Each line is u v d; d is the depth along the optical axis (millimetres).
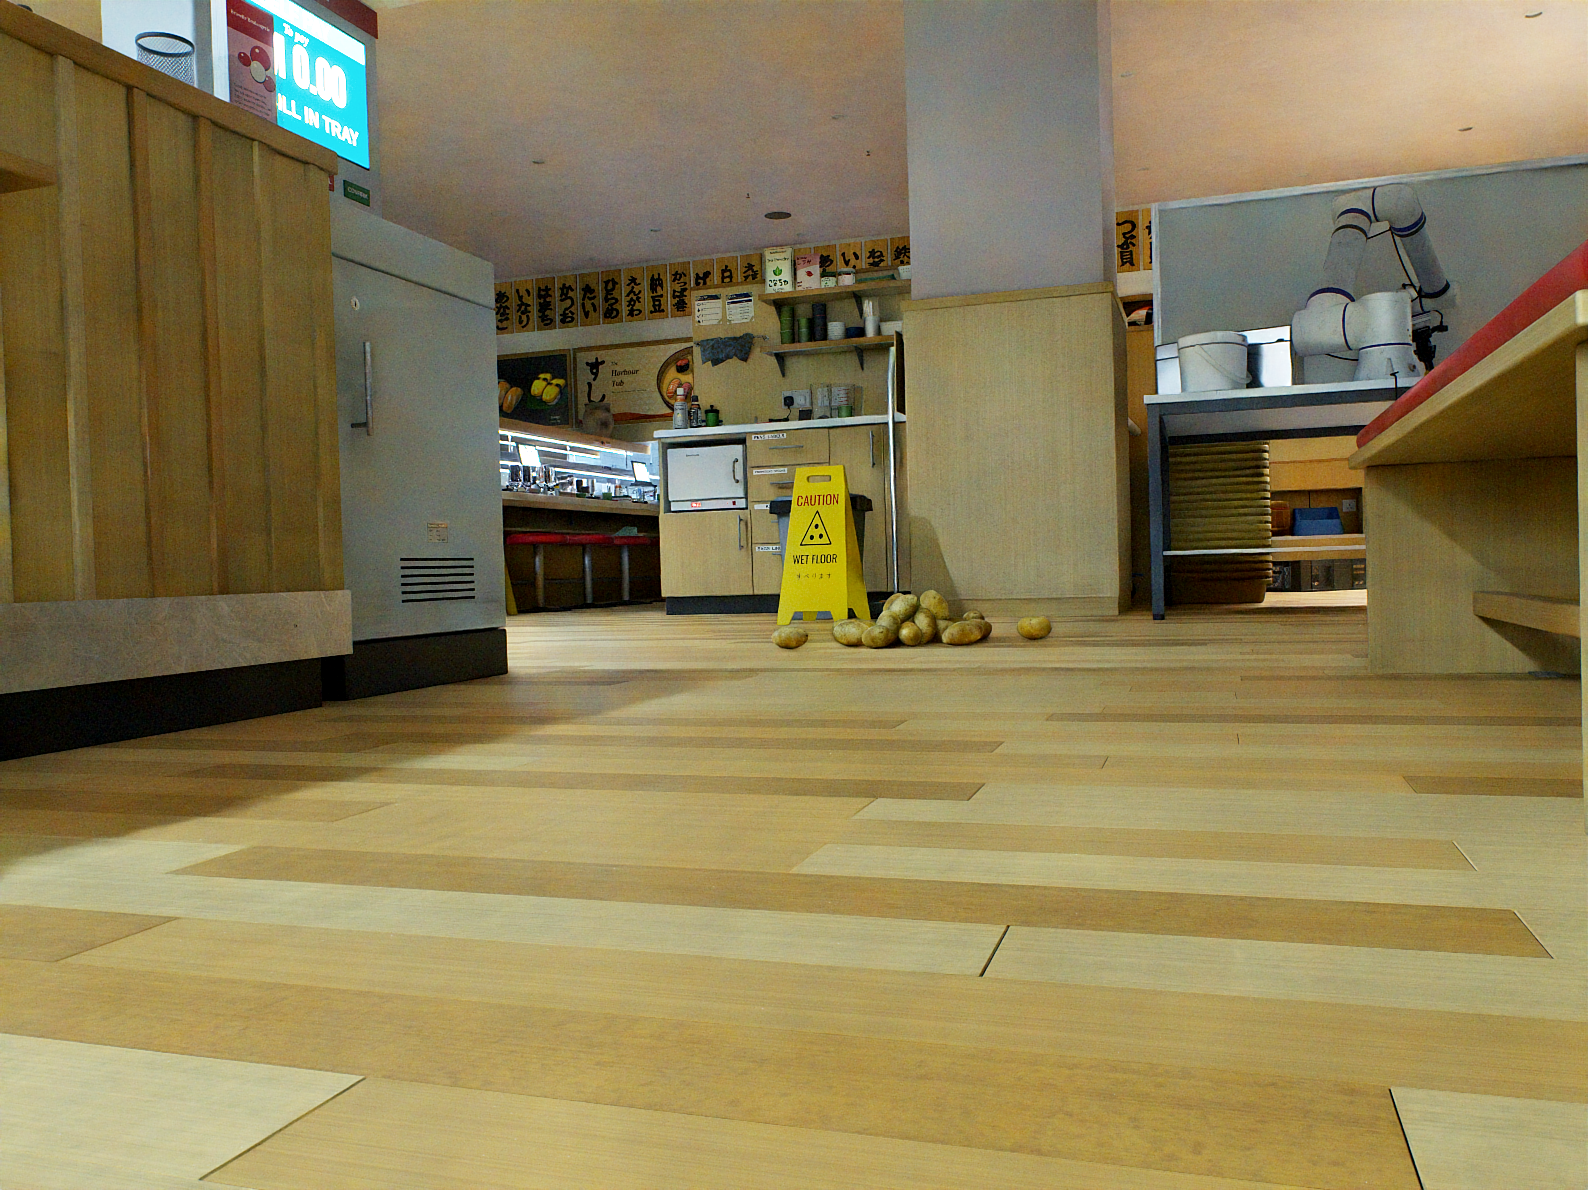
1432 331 4984
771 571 5979
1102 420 4719
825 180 8456
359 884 891
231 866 960
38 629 1587
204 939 764
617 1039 580
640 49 6247
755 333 6501
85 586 1656
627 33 6057
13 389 1575
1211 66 6686
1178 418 4730
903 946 708
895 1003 616
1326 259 4380
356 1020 615
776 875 880
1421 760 1276
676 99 6923
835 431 5860
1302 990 617
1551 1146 449
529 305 10861
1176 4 5921
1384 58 6648
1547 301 959
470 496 2644
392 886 882
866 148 7833
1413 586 2156
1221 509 5484
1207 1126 473
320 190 2130
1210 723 1605
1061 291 4748
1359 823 991
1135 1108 491
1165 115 7408
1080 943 703
